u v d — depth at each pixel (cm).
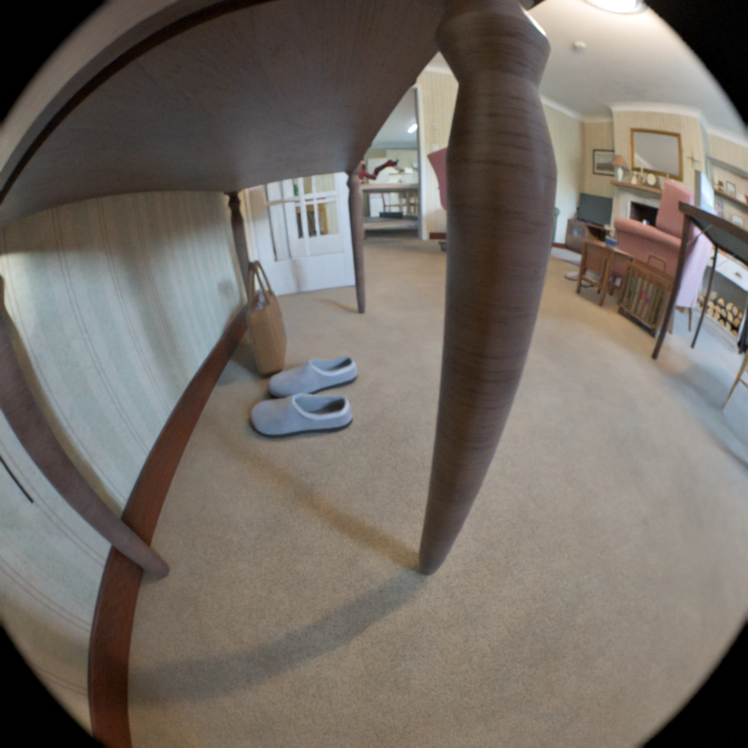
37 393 17.0
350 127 34.7
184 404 61.3
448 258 13.1
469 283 12.0
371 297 140.5
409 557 38.6
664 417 52.3
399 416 66.7
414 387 75.9
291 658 24.8
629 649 13.7
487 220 9.9
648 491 36.6
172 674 17.0
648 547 27.0
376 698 20.2
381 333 104.6
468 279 12.0
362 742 14.0
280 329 84.8
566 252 321.5
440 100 229.3
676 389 61.2
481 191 9.4
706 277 122.5
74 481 18.0
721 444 33.8
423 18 7.7
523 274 10.6
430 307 125.0
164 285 55.6
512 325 12.0
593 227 291.4
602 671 13.5
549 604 27.3
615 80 87.6
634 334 99.5
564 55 97.5
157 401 51.2
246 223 121.6
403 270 187.4
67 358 24.3
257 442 61.2
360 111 27.5
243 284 106.7
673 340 94.3
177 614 26.6
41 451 13.2
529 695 16.0
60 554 13.9
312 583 35.3
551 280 172.7
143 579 29.7
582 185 292.8
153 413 49.1
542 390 70.5
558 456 51.1
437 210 311.8
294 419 60.3
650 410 56.2
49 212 14.7
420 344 95.9
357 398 73.3
